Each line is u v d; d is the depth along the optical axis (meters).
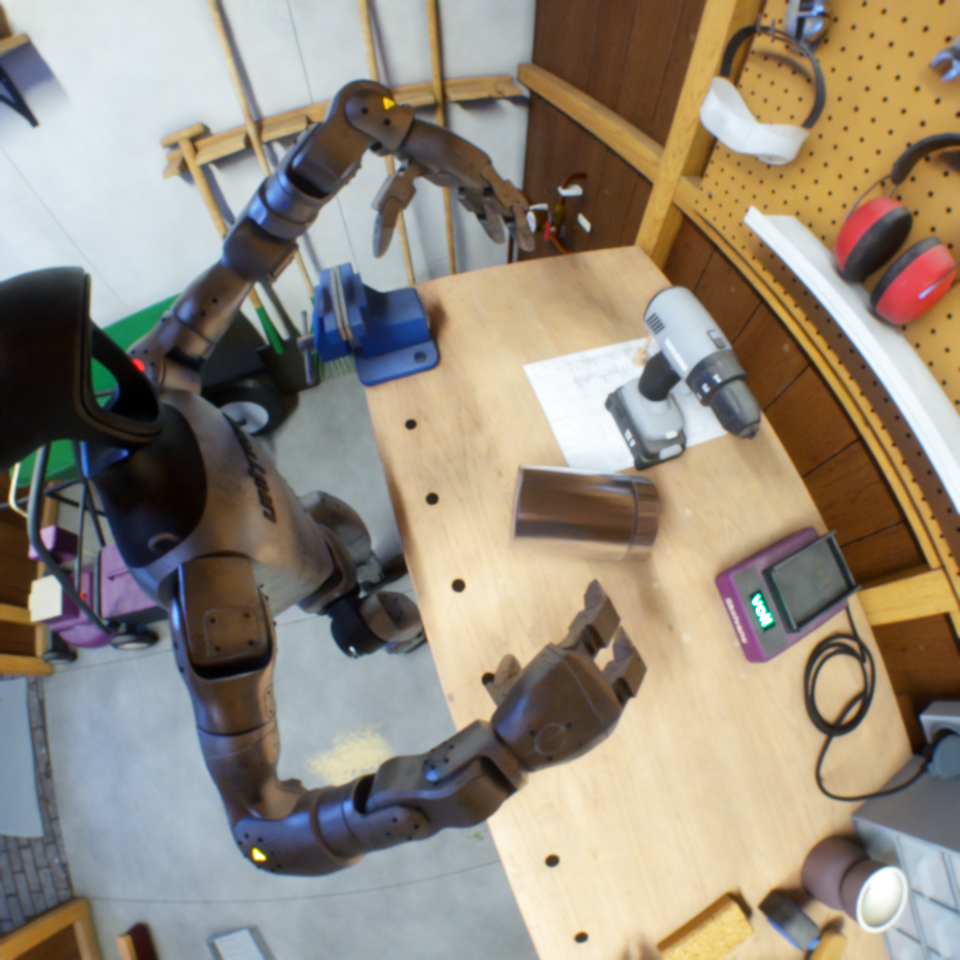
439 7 0.723
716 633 0.460
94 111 0.613
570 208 1.092
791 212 0.402
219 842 0.933
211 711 0.233
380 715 1.163
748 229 0.483
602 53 0.658
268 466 0.393
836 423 0.509
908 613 0.382
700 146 0.540
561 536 0.434
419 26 0.760
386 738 1.132
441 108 0.959
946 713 0.295
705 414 0.598
